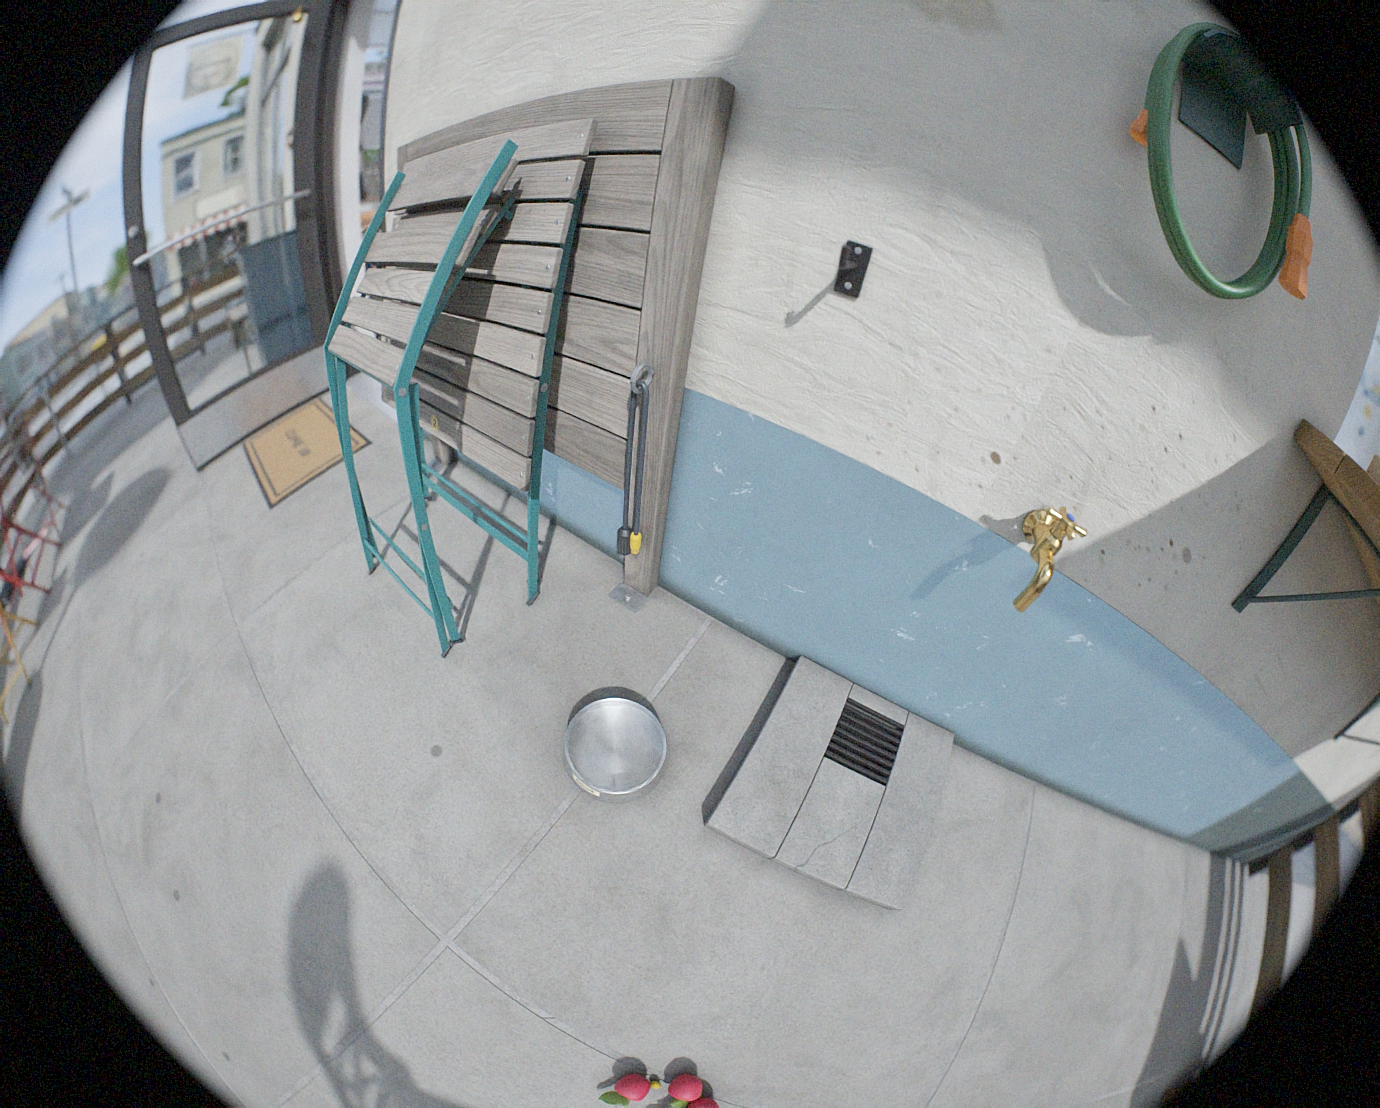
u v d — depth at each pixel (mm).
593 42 333
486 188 386
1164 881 385
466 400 661
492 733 693
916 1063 252
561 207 435
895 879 538
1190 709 382
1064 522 386
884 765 720
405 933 371
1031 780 714
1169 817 474
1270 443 171
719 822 610
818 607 783
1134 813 552
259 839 362
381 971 296
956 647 655
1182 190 123
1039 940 405
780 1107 215
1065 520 385
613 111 379
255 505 943
